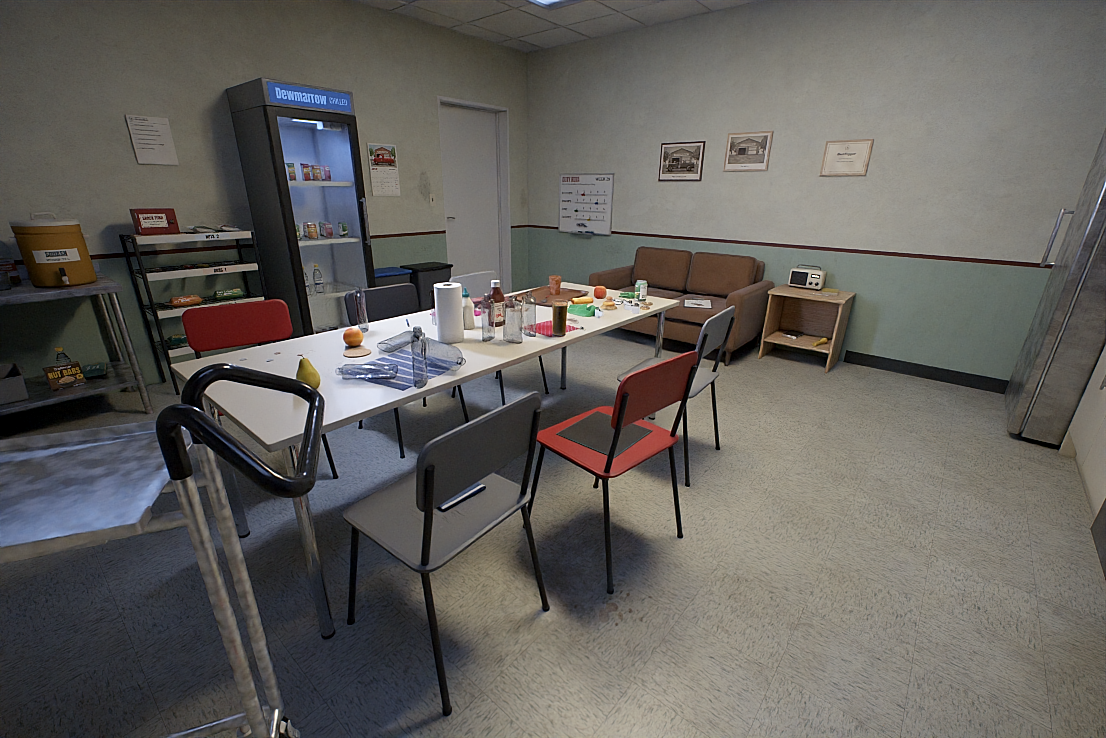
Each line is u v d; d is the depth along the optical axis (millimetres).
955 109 3200
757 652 1488
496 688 1372
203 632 1533
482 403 3177
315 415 871
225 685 1372
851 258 3802
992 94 3072
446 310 1900
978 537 1995
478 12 4058
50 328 2965
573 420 1962
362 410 1362
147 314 3307
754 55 3865
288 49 3561
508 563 1828
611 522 2059
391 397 1448
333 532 1981
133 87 2988
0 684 1368
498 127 5351
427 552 1181
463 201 5269
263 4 3383
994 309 3336
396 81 4230
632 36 4457
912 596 1700
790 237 4044
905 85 3328
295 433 1232
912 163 3413
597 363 3926
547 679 1399
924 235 3475
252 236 3360
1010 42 2965
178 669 1416
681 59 4232
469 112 5055
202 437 646
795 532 2012
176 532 1971
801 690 1376
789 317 4202
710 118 4205
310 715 1297
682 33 4170
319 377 1501
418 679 1395
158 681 1381
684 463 2303
